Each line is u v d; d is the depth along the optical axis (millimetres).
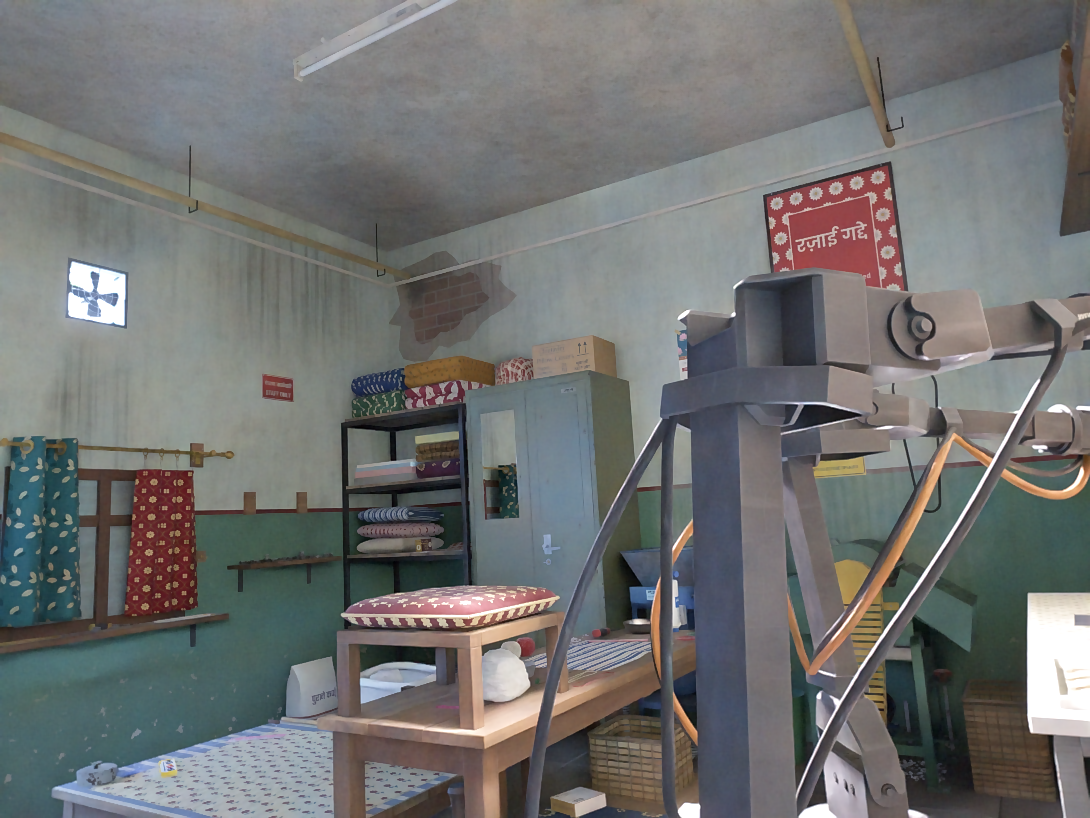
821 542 676
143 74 3435
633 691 2291
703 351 350
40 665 3441
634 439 4569
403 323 5618
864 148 4053
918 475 3762
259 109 3768
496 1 3090
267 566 4284
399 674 3387
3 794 3259
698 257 4476
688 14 3238
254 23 3139
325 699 4442
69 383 3704
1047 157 3617
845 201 4067
